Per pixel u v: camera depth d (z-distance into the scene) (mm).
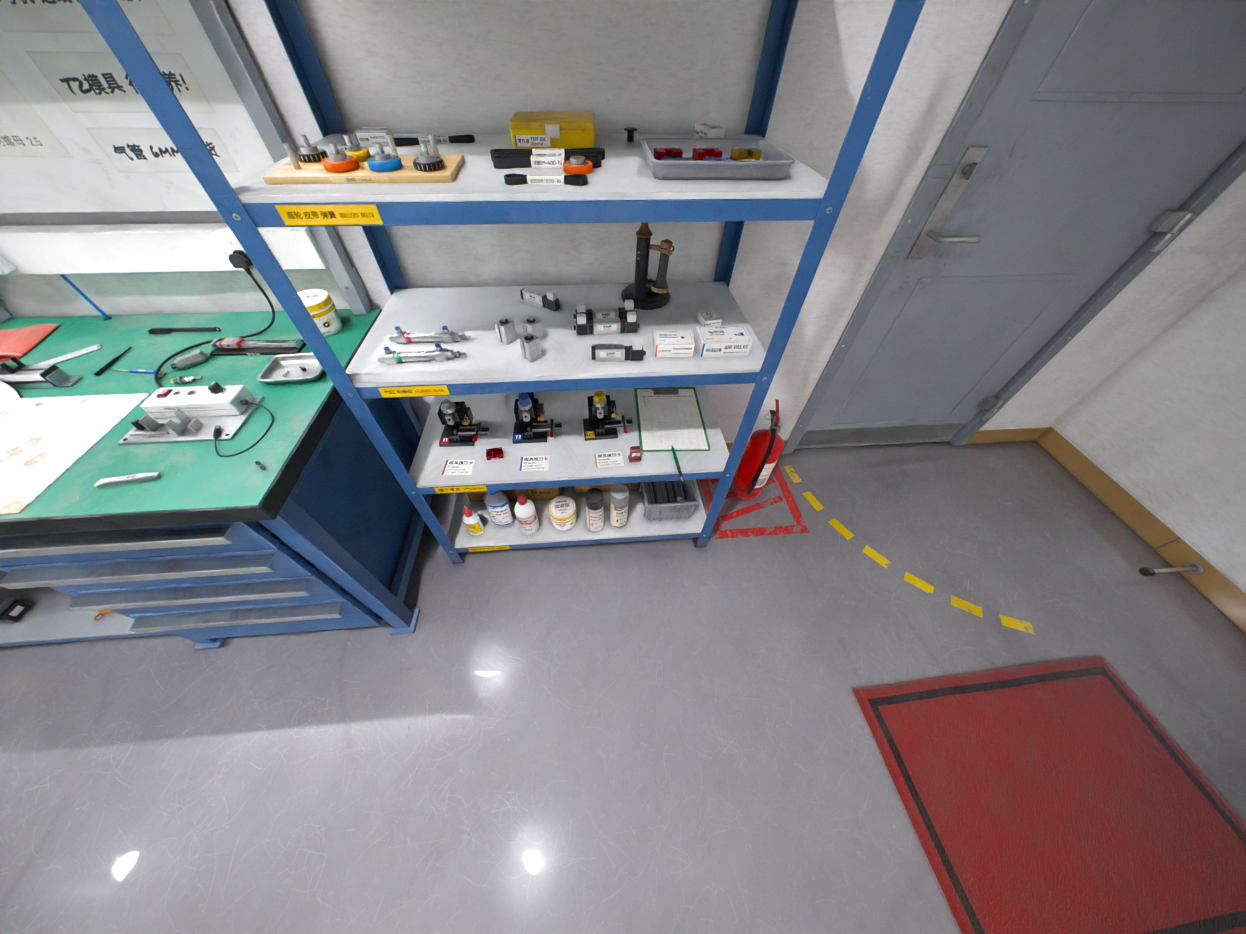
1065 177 1096
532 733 1157
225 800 1050
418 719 1176
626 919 923
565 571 1492
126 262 991
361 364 900
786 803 1063
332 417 931
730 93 896
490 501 1351
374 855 986
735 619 1383
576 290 1153
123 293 1118
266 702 1199
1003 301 1382
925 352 1528
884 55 524
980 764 1119
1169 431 1534
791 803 1063
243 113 832
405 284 1139
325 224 623
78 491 728
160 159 878
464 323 1023
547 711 1194
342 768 1098
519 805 1052
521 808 1048
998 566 1532
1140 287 1370
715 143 761
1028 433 1939
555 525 1458
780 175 667
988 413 1778
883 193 1079
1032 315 1437
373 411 1266
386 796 1060
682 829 1026
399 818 1032
